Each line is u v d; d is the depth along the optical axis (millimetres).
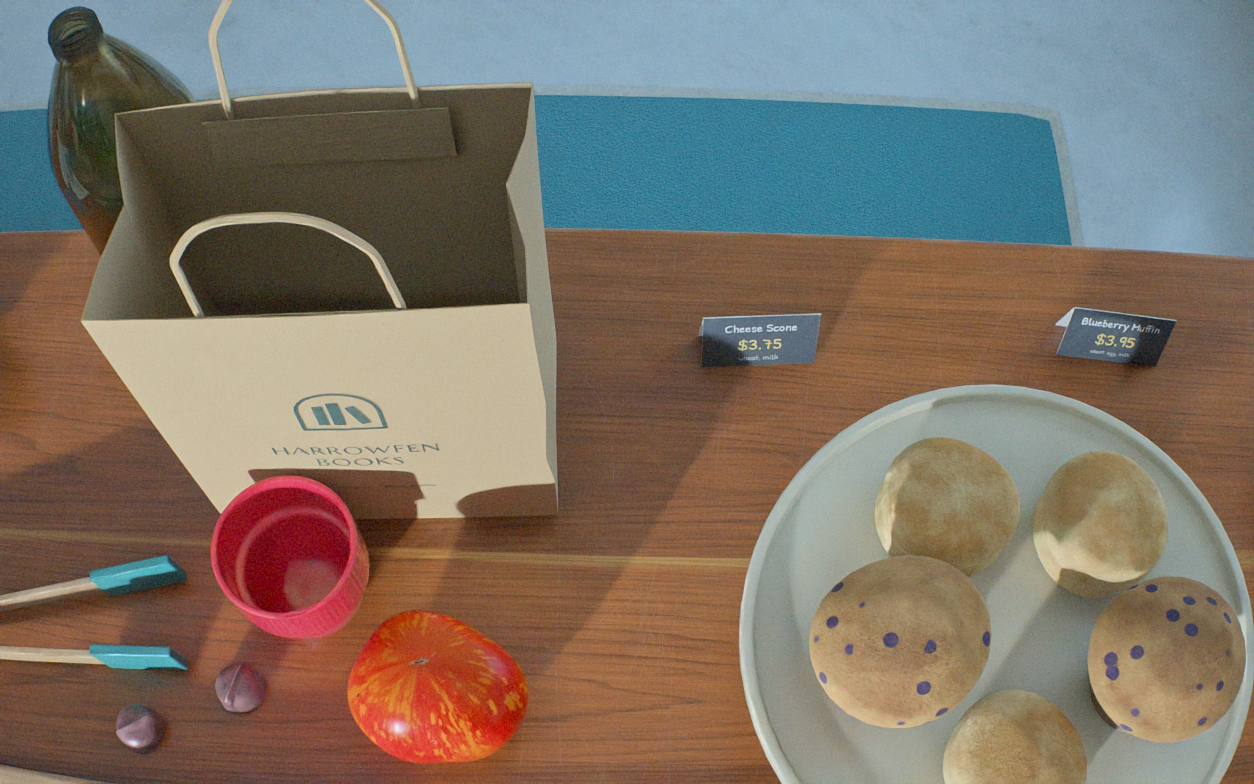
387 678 702
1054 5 2166
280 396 647
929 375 855
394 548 805
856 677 608
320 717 763
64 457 826
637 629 787
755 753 757
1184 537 705
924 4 2157
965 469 678
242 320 576
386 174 690
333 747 755
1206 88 2104
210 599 790
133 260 623
